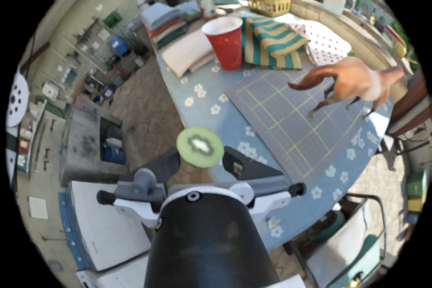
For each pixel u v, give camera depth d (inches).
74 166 24.37
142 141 55.94
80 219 17.58
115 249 22.07
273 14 11.28
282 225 6.25
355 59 2.87
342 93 4.01
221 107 9.64
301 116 7.72
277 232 6.18
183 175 45.44
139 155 54.28
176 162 5.49
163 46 16.51
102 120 52.26
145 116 60.47
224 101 9.73
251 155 8.07
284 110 8.17
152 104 61.30
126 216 36.46
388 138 6.69
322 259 11.32
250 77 9.65
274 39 8.69
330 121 6.99
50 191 15.68
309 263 11.26
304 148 7.13
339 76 3.67
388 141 6.62
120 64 72.14
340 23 6.44
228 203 2.06
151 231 41.86
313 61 8.40
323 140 6.86
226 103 9.63
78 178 29.04
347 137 6.28
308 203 6.19
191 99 10.66
